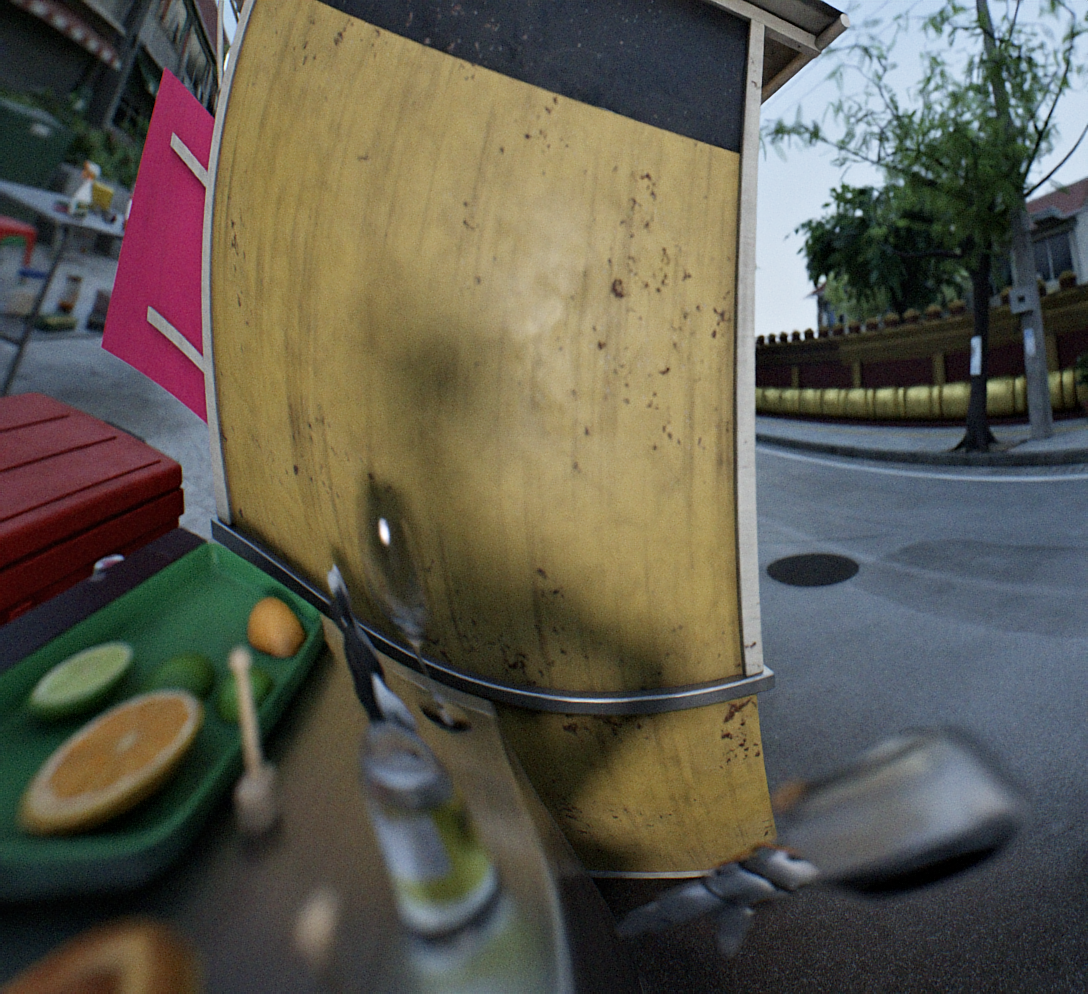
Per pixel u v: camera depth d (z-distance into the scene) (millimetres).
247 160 219
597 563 435
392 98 439
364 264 360
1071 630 1470
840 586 2440
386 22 449
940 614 1953
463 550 323
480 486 378
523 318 494
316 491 171
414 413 352
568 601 386
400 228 410
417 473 324
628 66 709
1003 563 2491
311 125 334
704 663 453
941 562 2698
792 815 72
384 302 368
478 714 131
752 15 907
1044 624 1606
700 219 715
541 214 552
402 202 421
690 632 465
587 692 327
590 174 617
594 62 670
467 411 404
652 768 300
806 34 992
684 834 214
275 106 282
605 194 624
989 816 54
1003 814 54
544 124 590
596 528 455
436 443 359
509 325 478
